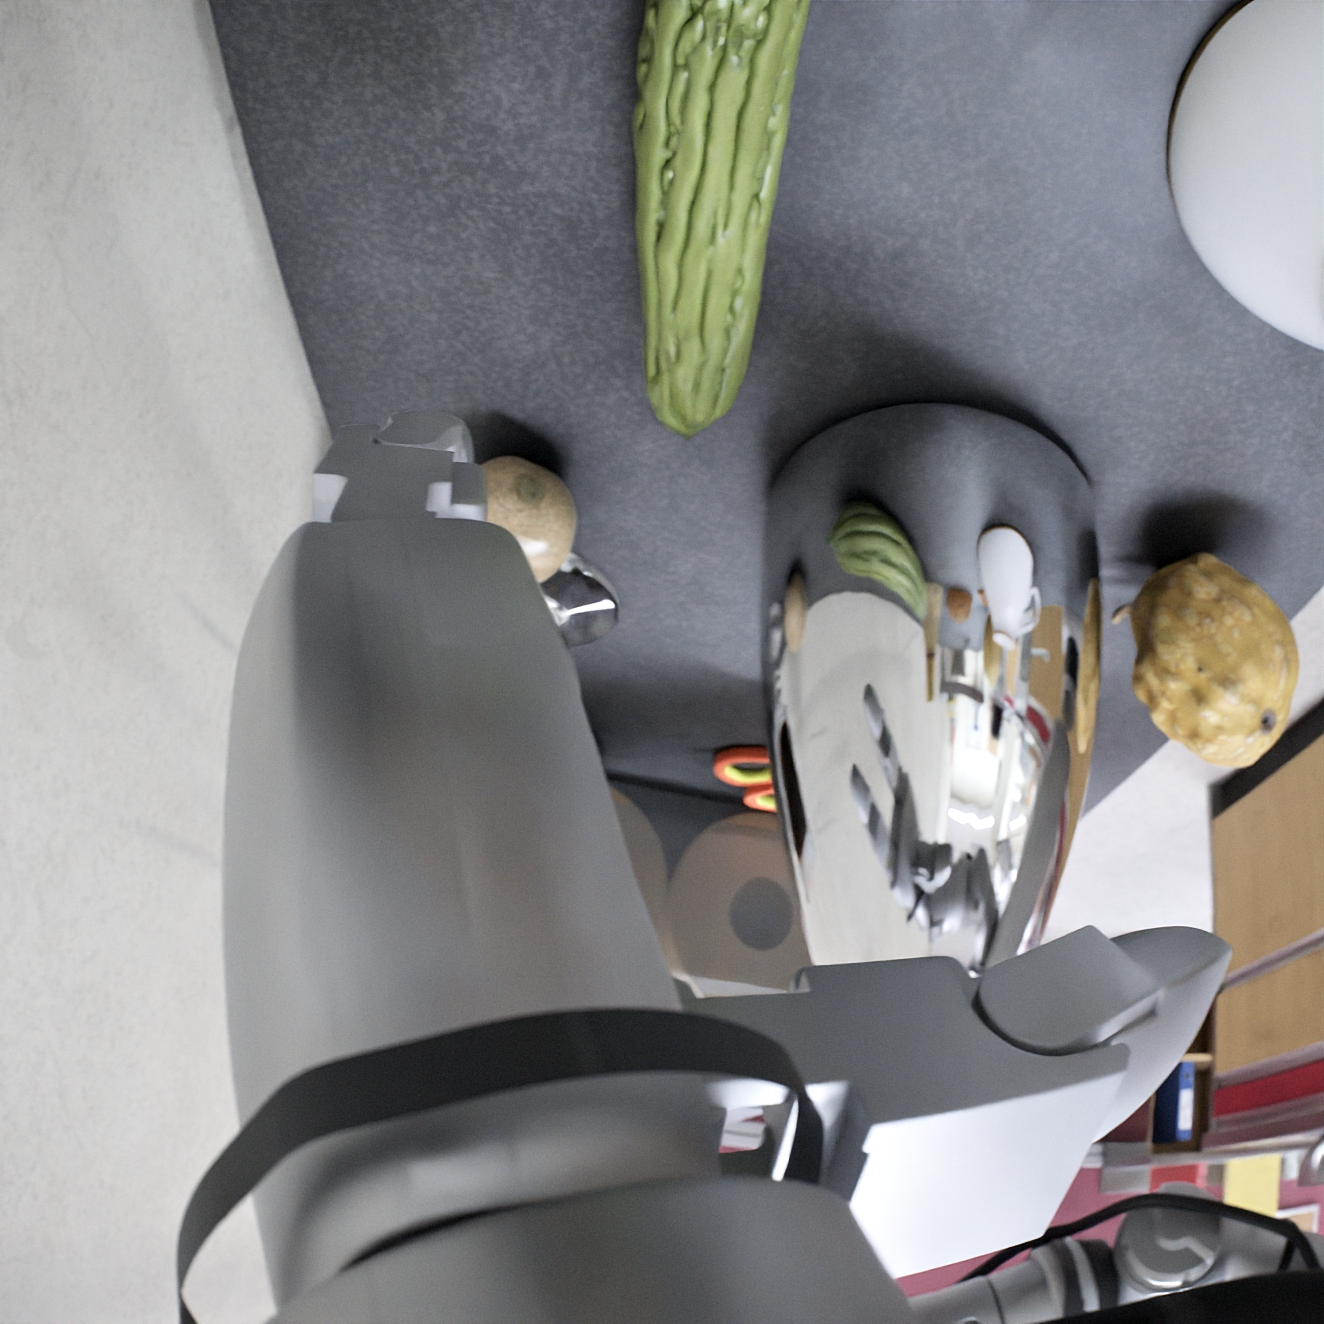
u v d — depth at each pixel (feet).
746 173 0.641
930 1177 0.276
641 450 1.101
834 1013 0.302
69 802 0.712
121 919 0.815
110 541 0.743
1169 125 0.612
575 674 0.324
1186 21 0.530
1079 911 11.111
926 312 0.852
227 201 0.834
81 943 0.737
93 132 0.581
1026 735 0.823
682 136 0.612
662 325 0.785
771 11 0.514
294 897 0.211
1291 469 0.887
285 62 0.696
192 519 0.896
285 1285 0.178
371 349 1.014
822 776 0.884
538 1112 0.192
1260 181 0.532
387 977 0.204
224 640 1.011
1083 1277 1.216
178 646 0.901
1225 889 6.886
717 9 0.506
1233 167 0.551
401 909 0.214
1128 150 0.645
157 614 0.848
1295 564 1.018
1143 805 8.121
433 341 0.993
